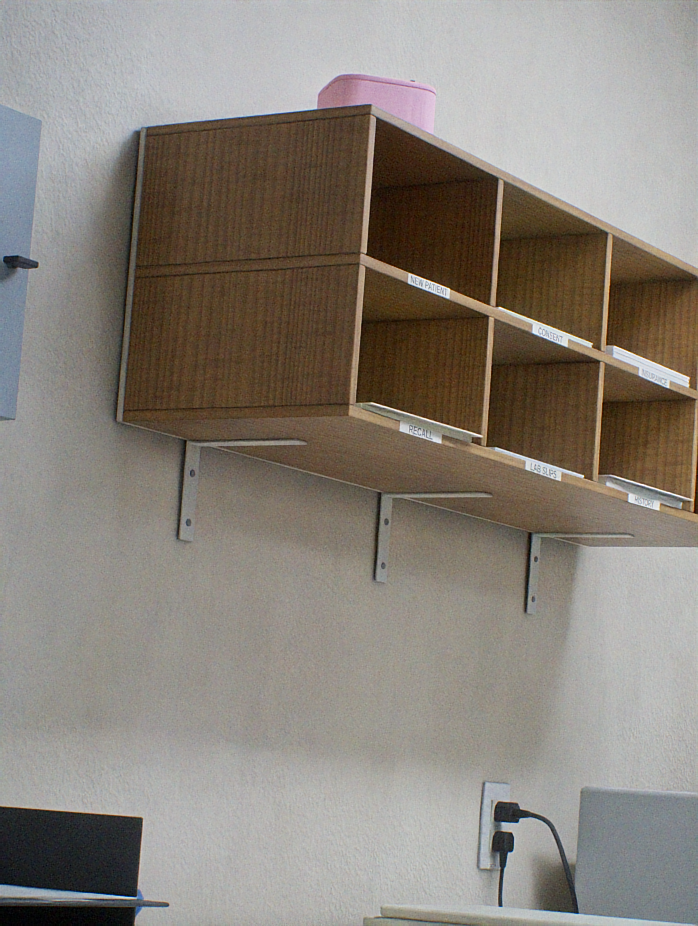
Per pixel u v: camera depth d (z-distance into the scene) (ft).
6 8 8.540
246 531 9.687
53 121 8.742
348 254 8.573
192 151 8.988
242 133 8.882
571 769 11.877
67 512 8.789
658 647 12.658
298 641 9.978
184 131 9.021
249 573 9.702
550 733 11.708
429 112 9.552
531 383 10.161
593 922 9.687
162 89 9.264
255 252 8.778
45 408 8.695
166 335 8.931
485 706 11.207
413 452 9.230
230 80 9.622
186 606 9.363
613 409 10.947
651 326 10.908
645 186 12.576
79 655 8.838
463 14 11.092
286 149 8.772
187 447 9.340
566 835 11.831
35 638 8.641
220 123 8.940
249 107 9.725
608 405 10.962
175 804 9.297
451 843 10.952
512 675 11.413
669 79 12.813
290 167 8.752
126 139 9.083
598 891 11.307
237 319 8.777
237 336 8.767
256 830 9.728
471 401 9.265
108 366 8.987
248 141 8.864
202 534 9.450
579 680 11.951
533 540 11.538
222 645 9.551
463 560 11.056
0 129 8.149
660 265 10.598
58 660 8.743
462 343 9.321
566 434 10.044
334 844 10.182
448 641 10.944
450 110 10.992
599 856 11.329
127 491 9.072
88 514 8.886
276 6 9.883
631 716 12.403
